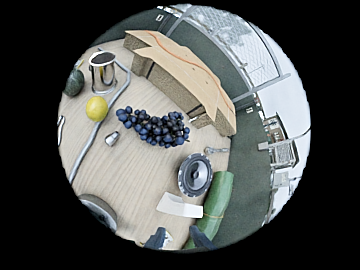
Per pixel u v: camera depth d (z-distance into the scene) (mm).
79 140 119
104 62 141
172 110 362
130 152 217
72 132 104
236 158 506
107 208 95
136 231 112
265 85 477
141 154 237
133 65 251
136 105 267
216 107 398
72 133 104
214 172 420
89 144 134
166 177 261
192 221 242
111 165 170
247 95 651
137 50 196
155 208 195
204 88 383
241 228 151
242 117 693
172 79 286
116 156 187
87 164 120
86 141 135
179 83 293
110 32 138
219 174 350
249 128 561
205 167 302
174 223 200
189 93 314
